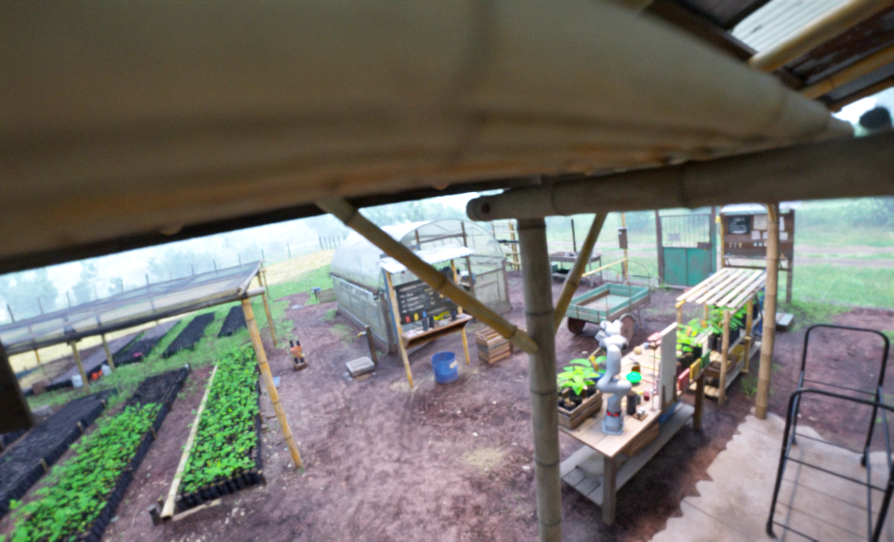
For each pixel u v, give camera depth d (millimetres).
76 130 88
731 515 2103
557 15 97
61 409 5249
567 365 4984
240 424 3993
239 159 131
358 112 136
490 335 5887
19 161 85
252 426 4179
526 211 838
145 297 5188
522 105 126
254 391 5248
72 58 50
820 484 2126
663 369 2368
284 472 3463
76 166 95
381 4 71
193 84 65
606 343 2445
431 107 106
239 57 65
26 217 125
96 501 2905
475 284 7850
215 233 941
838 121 431
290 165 180
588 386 2653
